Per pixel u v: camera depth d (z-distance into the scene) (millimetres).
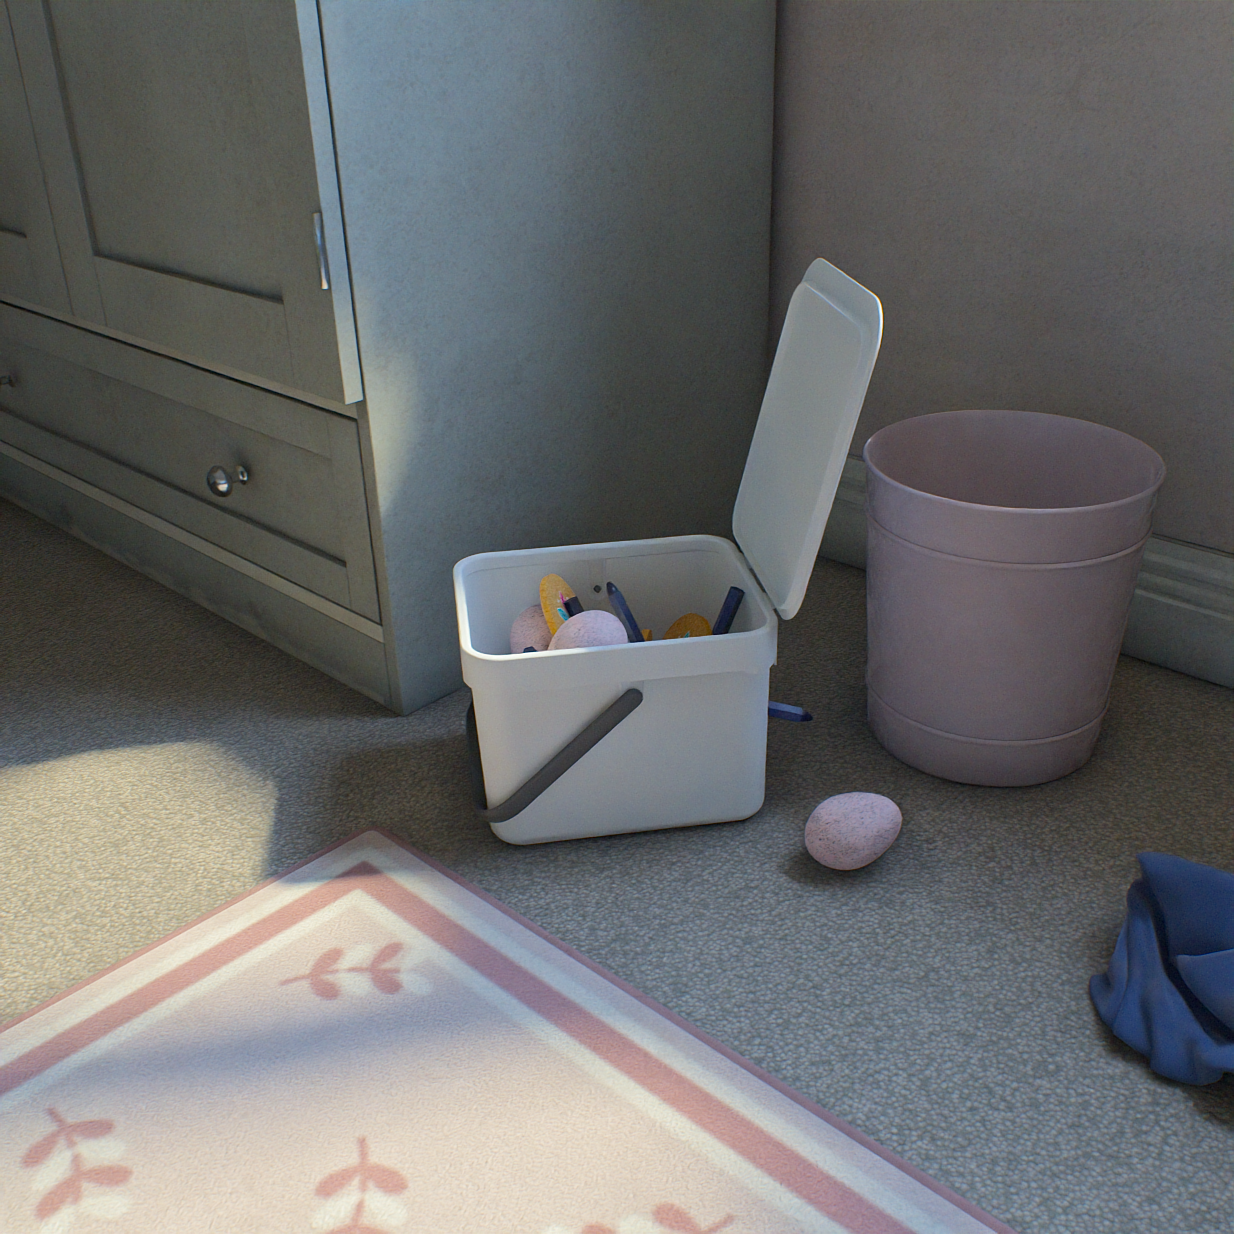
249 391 1273
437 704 1307
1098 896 1019
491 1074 867
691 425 1475
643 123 1282
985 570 1047
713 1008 923
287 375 1176
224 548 1432
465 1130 827
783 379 1114
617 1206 774
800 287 1088
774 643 1040
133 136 1232
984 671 1092
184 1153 817
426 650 1281
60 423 1635
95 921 1025
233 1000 935
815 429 1025
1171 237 1199
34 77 1309
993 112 1273
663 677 1021
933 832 1098
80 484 1638
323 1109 845
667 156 1320
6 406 1738
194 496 1442
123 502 1567
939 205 1347
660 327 1389
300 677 1363
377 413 1153
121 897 1050
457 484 1246
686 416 1464
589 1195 781
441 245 1149
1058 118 1232
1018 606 1056
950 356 1398
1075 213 1252
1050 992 928
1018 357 1345
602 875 1059
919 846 1081
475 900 1027
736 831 1106
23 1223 774
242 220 1154
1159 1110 833
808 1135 816
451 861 1080
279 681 1357
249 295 1176
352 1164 806
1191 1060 849
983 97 1275
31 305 1558
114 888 1061
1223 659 1288
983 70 1266
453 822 1129
